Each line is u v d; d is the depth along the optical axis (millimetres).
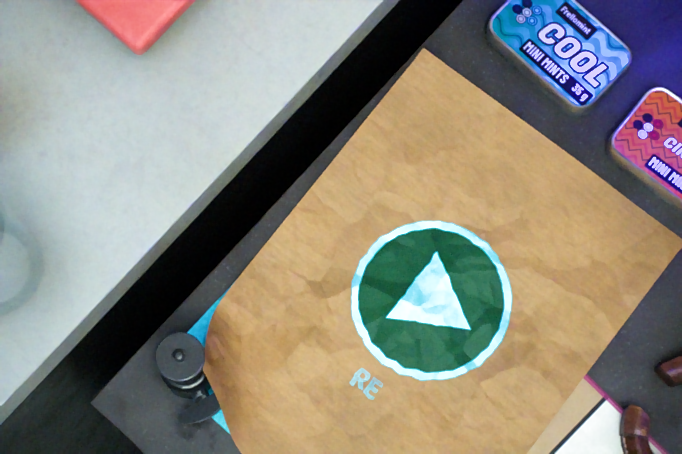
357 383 1138
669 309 1154
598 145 1179
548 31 1175
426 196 1166
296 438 1129
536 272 1156
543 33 1175
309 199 1165
